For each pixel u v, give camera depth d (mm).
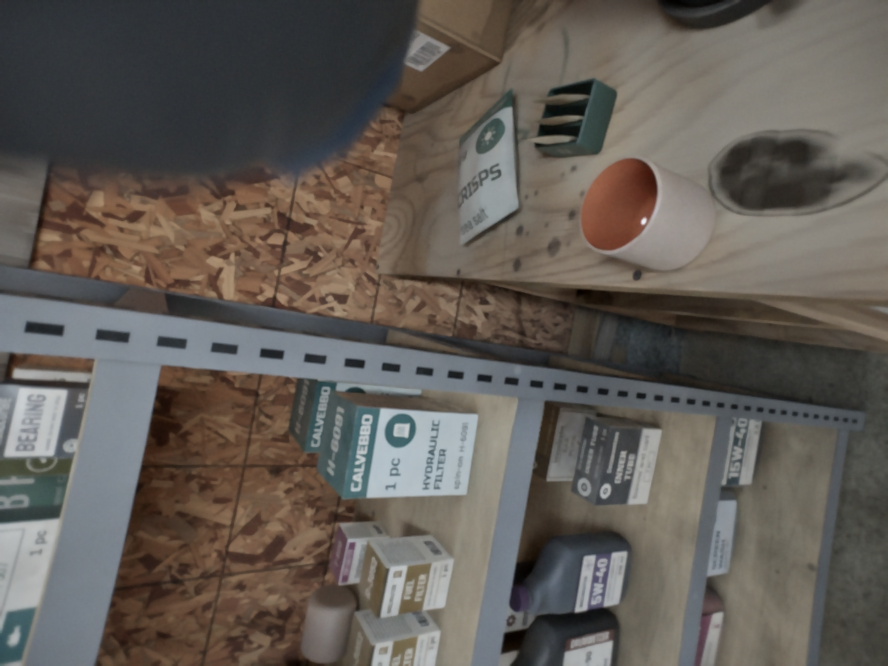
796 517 1020
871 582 996
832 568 1045
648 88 495
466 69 775
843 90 352
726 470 1021
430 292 1105
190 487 890
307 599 1018
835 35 363
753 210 387
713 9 423
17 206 735
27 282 651
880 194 324
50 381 435
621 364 1191
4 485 588
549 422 943
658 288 448
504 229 663
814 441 1014
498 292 1200
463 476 622
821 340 1005
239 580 947
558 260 564
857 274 326
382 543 628
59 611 370
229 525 929
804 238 354
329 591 829
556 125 553
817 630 992
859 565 1012
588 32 585
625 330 1285
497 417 598
